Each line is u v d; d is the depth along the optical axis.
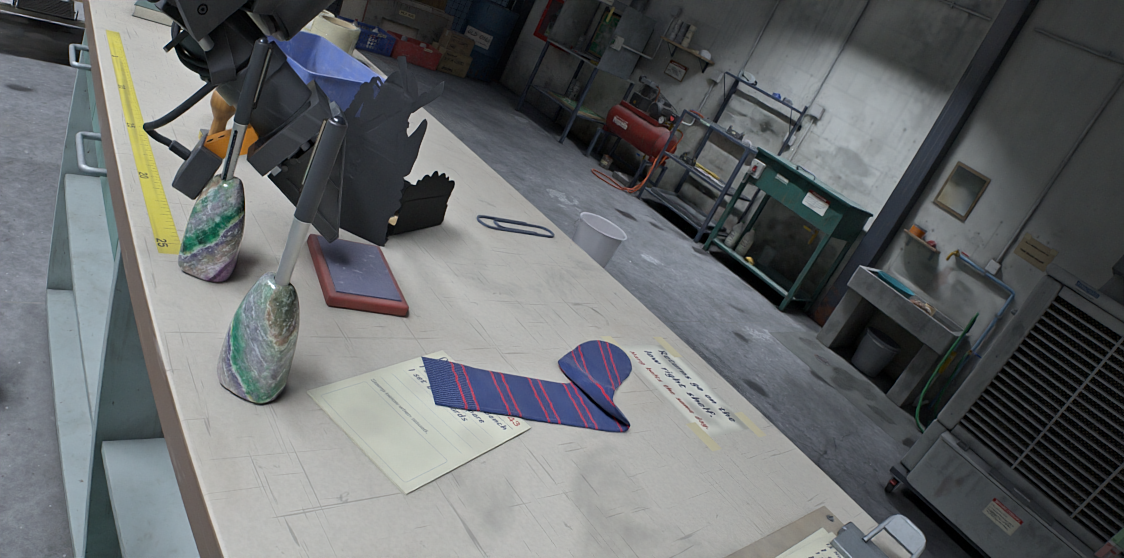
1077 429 2.383
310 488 0.383
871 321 4.709
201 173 0.507
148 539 0.745
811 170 5.113
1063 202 3.754
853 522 0.626
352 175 0.678
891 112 4.633
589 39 6.719
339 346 0.518
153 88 0.801
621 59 6.138
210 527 0.331
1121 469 2.257
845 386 3.913
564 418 0.567
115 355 0.774
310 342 0.506
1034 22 3.877
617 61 6.126
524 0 7.540
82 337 1.023
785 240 5.265
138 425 0.854
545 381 0.607
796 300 4.749
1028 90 3.914
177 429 0.380
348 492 0.394
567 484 0.495
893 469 2.830
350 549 0.358
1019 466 2.516
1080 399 2.360
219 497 0.346
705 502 0.550
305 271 0.591
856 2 4.829
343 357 0.509
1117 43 3.530
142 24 1.020
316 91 0.520
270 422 0.414
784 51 5.302
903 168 4.564
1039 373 2.508
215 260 0.500
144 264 0.490
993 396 2.644
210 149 0.507
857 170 4.830
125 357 0.785
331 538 0.358
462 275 0.727
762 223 5.424
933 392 4.337
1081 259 3.668
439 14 7.214
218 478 0.357
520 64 7.759
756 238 5.461
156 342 0.429
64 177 1.415
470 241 0.820
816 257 4.514
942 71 4.346
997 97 4.065
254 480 0.368
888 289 4.117
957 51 4.263
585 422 0.576
